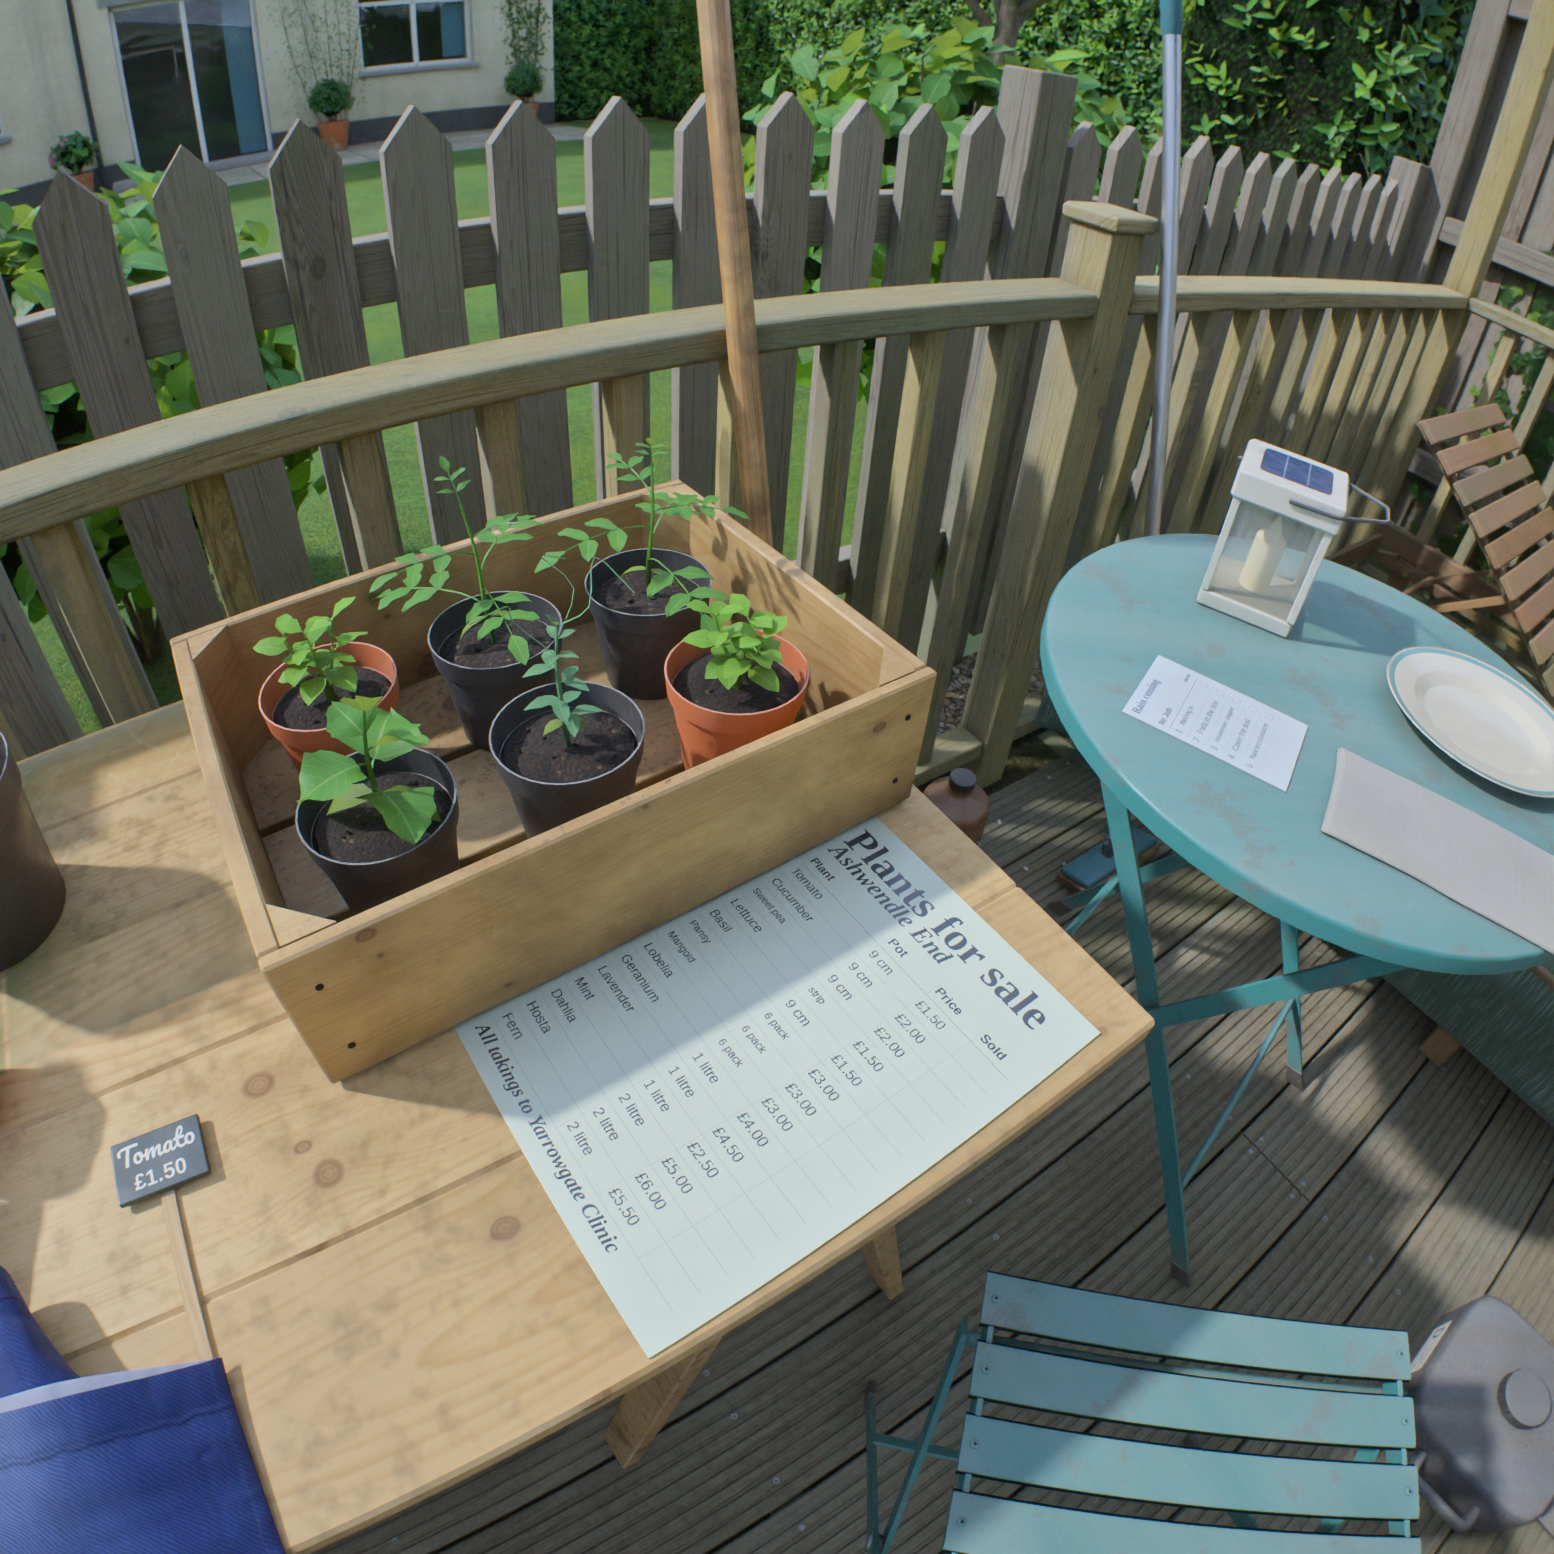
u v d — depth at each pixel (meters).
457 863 0.507
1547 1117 1.065
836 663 0.613
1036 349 1.524
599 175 0.946
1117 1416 0.545
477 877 0.415
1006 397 1.113
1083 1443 0.532
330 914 0.512
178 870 0.536
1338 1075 1.256
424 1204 0.403
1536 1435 0.755
